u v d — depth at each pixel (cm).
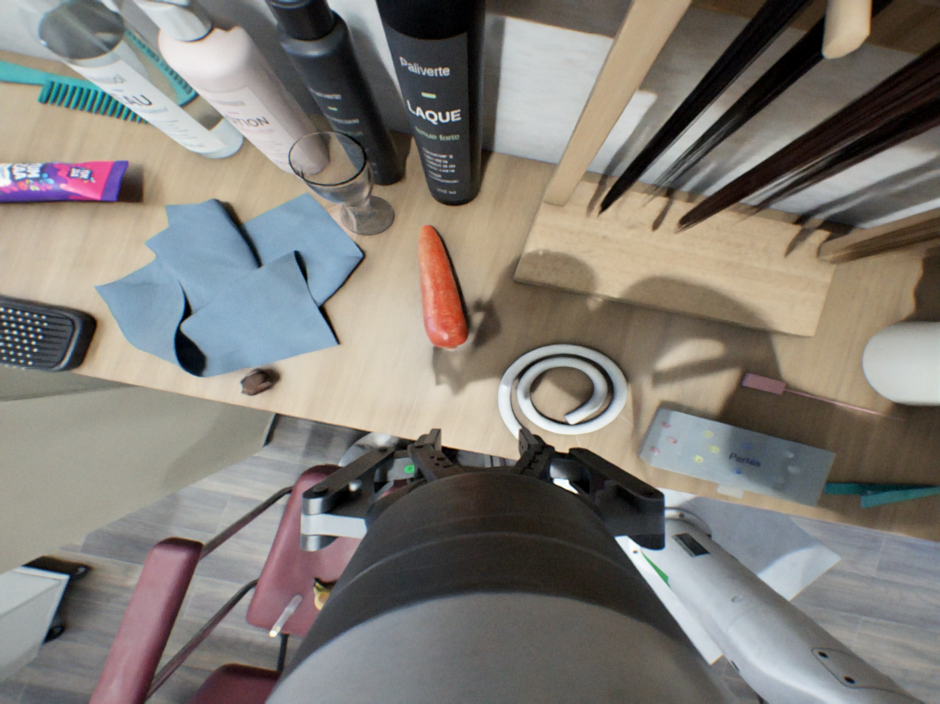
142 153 30.1
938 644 110.6
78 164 27.5
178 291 29.1
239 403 29.3
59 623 105.7
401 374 29.7
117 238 29.8
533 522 6.1
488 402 29.8
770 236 29.1
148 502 66.7
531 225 30.5
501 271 30.3
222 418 79.7
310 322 28.8
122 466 58.4
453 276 30.2
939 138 20.5
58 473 48.7
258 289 27.9
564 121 25.4
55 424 46.2
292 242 29.8
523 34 19.2
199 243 27.5
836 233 29.2
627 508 11.3
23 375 50.1
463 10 13.2
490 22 18.9
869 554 111.5
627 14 13.0
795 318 28.8
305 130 26.0
